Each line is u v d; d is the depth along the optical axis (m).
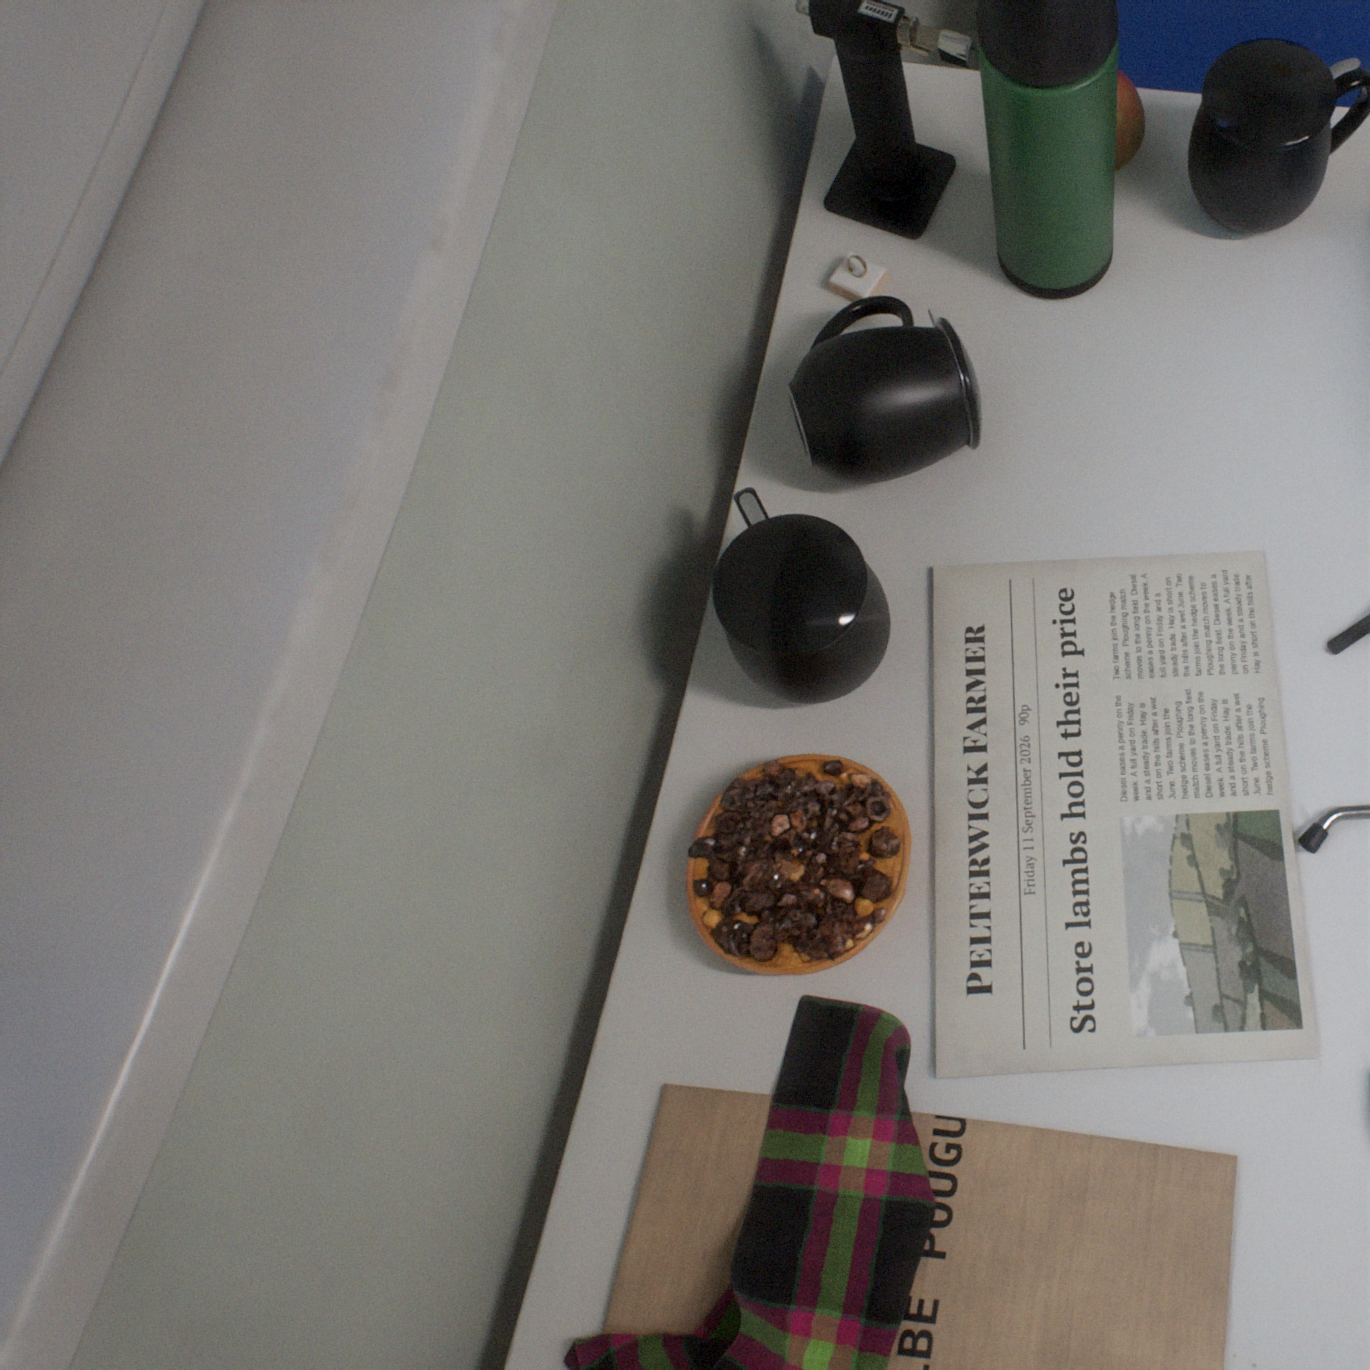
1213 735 0.838
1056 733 0.838
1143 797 0.824
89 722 0.431
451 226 0.499
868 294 0.941
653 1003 0.789
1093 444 0.915
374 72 0.517
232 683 0.436
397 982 0.610
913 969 0.795
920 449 0.851
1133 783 0.827
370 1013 0.592
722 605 0.764
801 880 0.782
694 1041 0.782
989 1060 0.772
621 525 0.782
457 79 0.517
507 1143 0.744
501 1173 0.743
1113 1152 0.757
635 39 0.738
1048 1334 0.728
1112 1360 0.724
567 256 0.683
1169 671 0.852
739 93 0.903
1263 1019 0.780
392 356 0.477
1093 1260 0.739
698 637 0.869
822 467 0.859
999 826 0.818
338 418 0.468
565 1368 0.729
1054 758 0.832
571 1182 0.758
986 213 0.979
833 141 1.000
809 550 0.769
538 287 0.657
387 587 0.561
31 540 0.452
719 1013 0.787
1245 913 0.800
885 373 0.832
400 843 0.595
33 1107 0.394
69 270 0.475
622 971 0.795
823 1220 0.736
